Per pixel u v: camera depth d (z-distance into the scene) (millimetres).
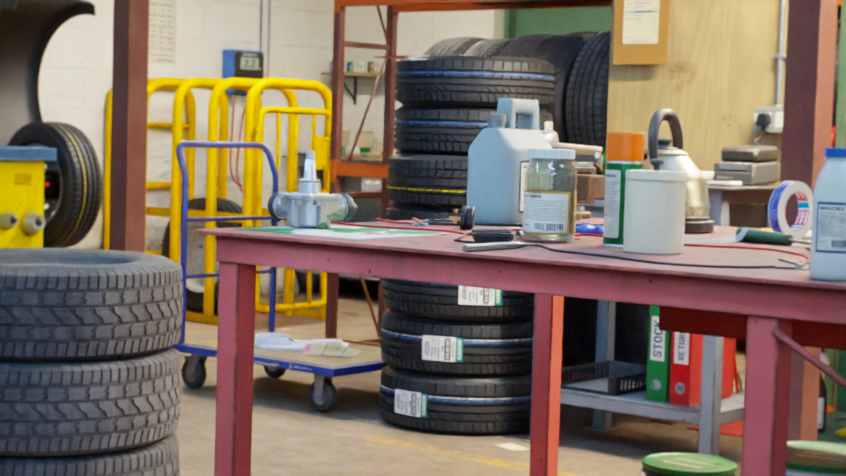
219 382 3041
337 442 5647
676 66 5885
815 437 4665
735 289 2395
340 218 3150
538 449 3890
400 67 5934
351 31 10716
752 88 5695
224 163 9625
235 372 3017
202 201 9228
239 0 10096
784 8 5587
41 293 4061
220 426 3043
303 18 10530
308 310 9271
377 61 10363
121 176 6428
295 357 6348
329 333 7335
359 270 2822
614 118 6060
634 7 5956
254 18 10202
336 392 6210
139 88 6429
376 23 10575
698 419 5338
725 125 5766
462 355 5800
